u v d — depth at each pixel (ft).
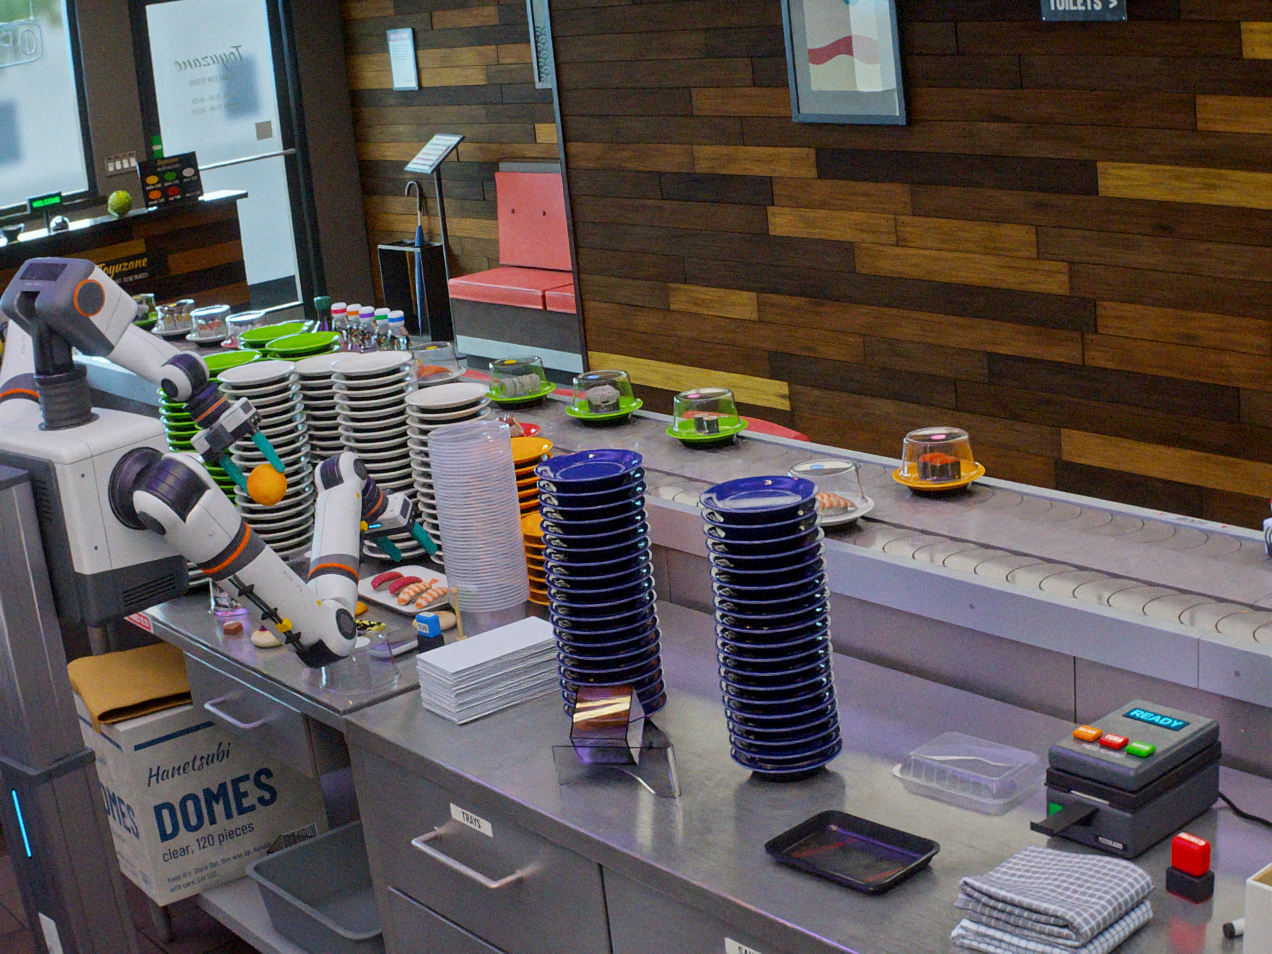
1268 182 15.552
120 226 26.324
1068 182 17.318
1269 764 7.481
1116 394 17.524
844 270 19.981
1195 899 6.538
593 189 22.947
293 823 12.284
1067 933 6.163
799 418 21.121
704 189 21.376
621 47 21.869
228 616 10.842
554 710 9.031
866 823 7.385
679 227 21.901
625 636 8.547
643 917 7.635
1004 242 18.140
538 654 9.167
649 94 21.693
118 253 26.375
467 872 8.401
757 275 21.055
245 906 11.703
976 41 17.727
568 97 22.879
